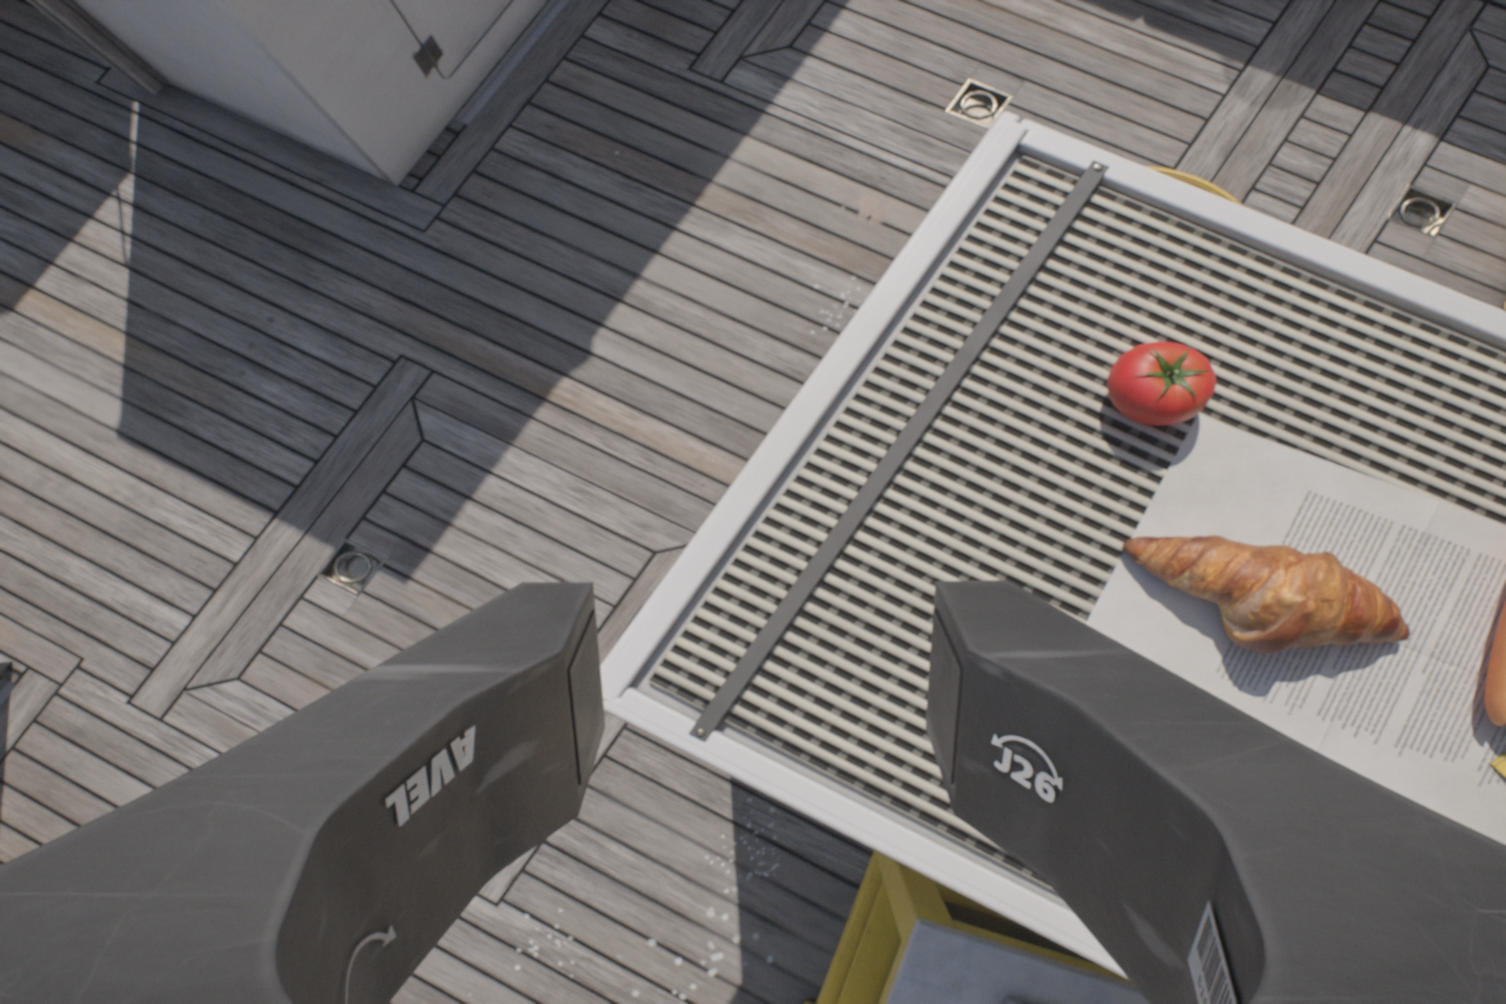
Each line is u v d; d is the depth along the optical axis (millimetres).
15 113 1482
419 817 85
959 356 597
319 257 1414
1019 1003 749
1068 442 591
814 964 1209
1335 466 580
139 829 71
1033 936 1027
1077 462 589
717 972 1213
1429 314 592
